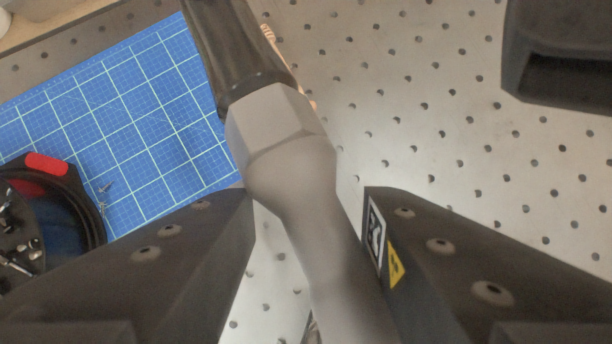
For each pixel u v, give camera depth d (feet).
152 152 1.241
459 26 1.324
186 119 1.262
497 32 1.318
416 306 0.173
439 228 0.217
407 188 1.214
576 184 1.209
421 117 1.260
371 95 1.278
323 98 1.278
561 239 1.176
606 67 0.184
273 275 1.166
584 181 1.214
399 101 1.272
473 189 1.211
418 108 1.267
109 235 1.189
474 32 1.319
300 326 1.136
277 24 1.335
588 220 1.187
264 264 1.173
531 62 0.209
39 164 1.210
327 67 1.300
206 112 1.266
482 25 1.324
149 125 1.260
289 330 1.134
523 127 1.249
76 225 1.119
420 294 0.167
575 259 1.164
